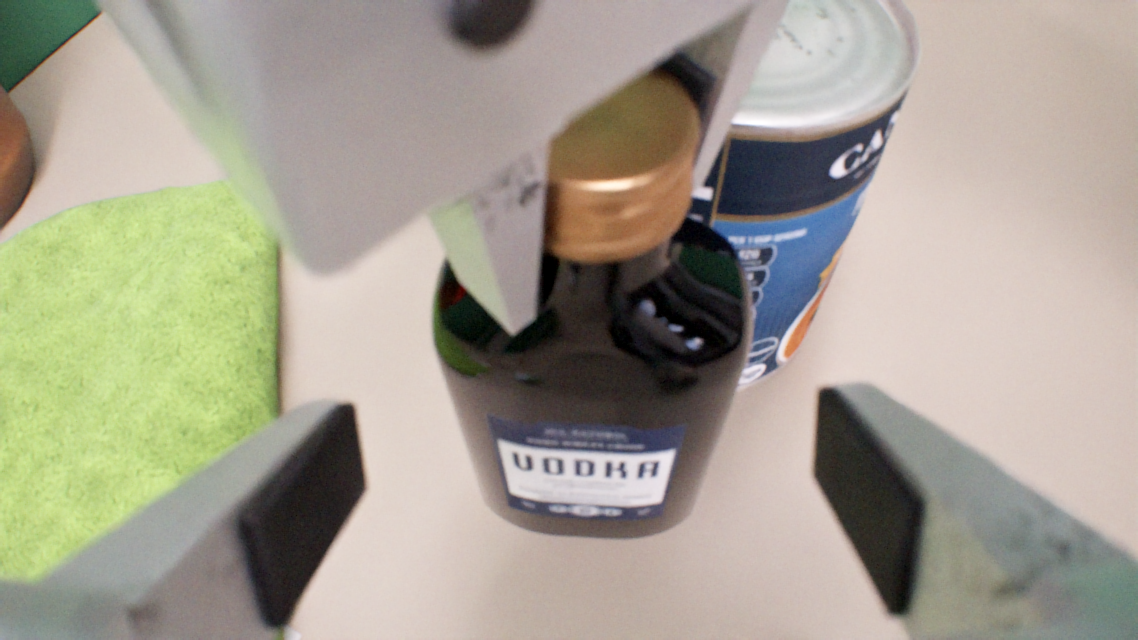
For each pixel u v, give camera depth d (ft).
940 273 0.874
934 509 0.205
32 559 0.608
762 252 0.592
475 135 0.166
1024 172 0.971
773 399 0.786
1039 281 0.866
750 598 0.673
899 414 0.270
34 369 0.708
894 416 0.268
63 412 0.689
